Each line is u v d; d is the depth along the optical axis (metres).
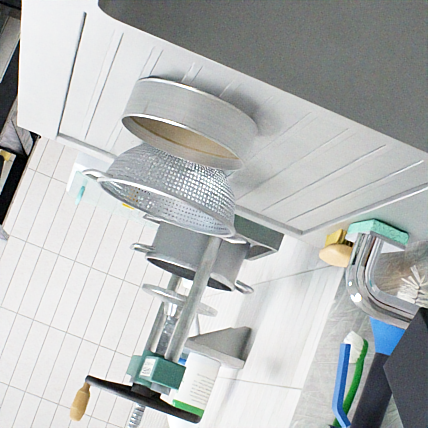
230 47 1.254
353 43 1.294
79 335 4.113
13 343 4.043
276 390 2.292
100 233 4.184
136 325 4.175
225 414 2.678
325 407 1.893
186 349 2.715
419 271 1.705
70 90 1.647
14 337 4.047
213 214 1.712
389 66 1.302
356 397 1.755
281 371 2.315
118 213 4.212
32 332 4.068
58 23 1.308
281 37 1.271
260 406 2.370
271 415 2.249
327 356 2.007
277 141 1.507
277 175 1.698
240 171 1.758
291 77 1.268
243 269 3.221
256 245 2.497
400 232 1.731
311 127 1.399
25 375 4.040
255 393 2.462
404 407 0.107
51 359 4.073
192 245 2.281
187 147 1.562
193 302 2.148
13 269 4.079
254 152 1.624
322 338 2.087
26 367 4.044
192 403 2.678
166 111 1.390
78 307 4.126
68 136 1.980
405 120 1.299
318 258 2.398
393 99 1.298
